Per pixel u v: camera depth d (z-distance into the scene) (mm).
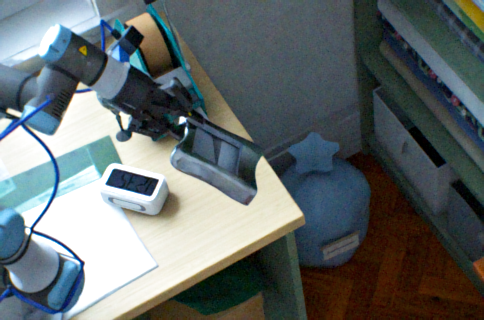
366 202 2992
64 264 1867
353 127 3226
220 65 2779
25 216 2205
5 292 1897
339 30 2921
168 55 2275
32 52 2415
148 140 2284
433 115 2812
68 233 2166
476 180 2674
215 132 1874
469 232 2853
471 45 2419
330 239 2951
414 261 3070
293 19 2800
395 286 3030
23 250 1738
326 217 2906
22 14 2493
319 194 2893
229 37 2726
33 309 2024
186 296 2382
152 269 2089
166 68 2296
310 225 2906
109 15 2454
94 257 2123
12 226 1663
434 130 2783
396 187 3230
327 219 2908
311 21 2840
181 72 2262
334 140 3222
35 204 2216
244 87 2884
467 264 2938
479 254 2857
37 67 2458
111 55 1767
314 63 2962
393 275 3051
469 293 2986
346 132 3225
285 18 2782
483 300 2968
